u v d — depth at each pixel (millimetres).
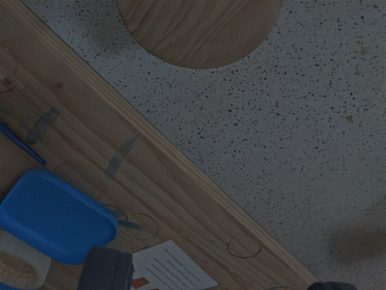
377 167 1492
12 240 676
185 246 672
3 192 632
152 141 546
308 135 1430
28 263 673
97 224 654
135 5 731
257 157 1510
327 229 1724
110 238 648
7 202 643
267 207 1667
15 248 666
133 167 573
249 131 1442
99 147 556
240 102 1372
